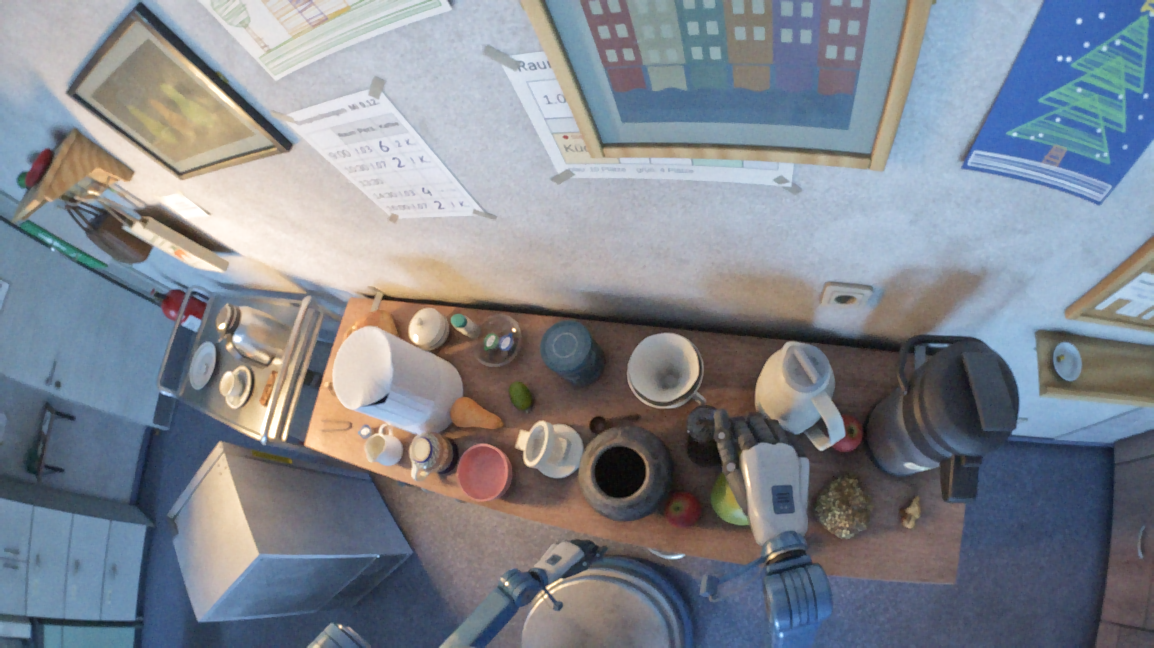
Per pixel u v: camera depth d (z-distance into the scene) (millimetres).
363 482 2028
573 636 1384
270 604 1406
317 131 612
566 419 1026
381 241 962
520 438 1008
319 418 1234
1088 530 1108
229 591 1182
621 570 1497
